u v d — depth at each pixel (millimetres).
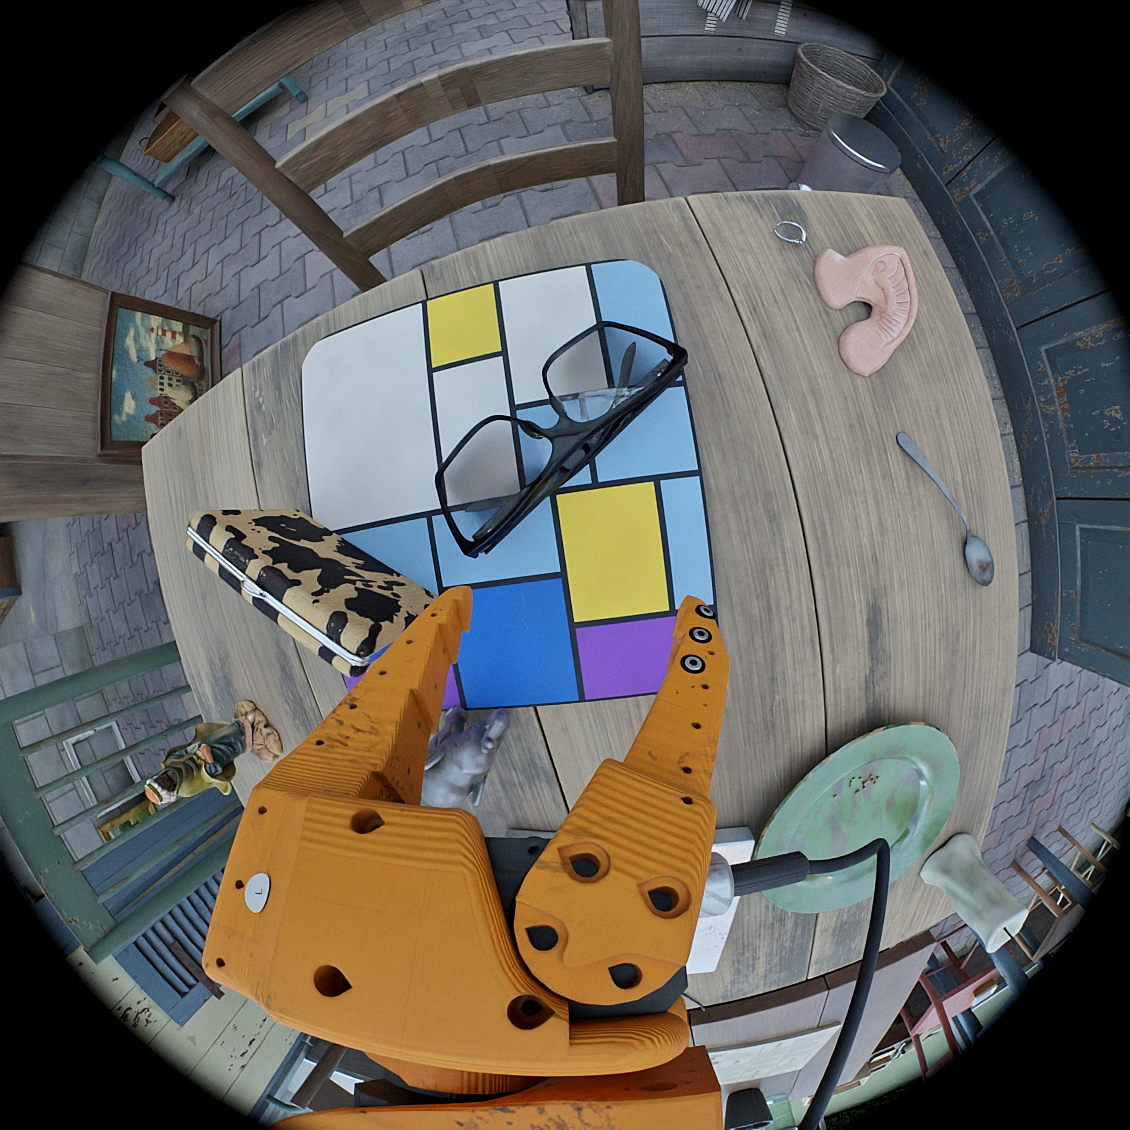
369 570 217
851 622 220
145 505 1028
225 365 1040
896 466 204
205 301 1027
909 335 190
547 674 241
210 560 161
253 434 250
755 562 223
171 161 785
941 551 206
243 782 297
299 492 250
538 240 212
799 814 223
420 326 223
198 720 496
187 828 780
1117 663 453
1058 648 710
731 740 238
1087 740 813
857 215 180
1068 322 413
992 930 126
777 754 236
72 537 1278
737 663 232
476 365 223
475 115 835
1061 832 832
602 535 228
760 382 210
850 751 211
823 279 188
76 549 1279
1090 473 505
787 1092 329
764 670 230
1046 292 440
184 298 1030
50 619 1422
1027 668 851
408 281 224
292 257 966
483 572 238
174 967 439
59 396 497
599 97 786
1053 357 516
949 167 498
